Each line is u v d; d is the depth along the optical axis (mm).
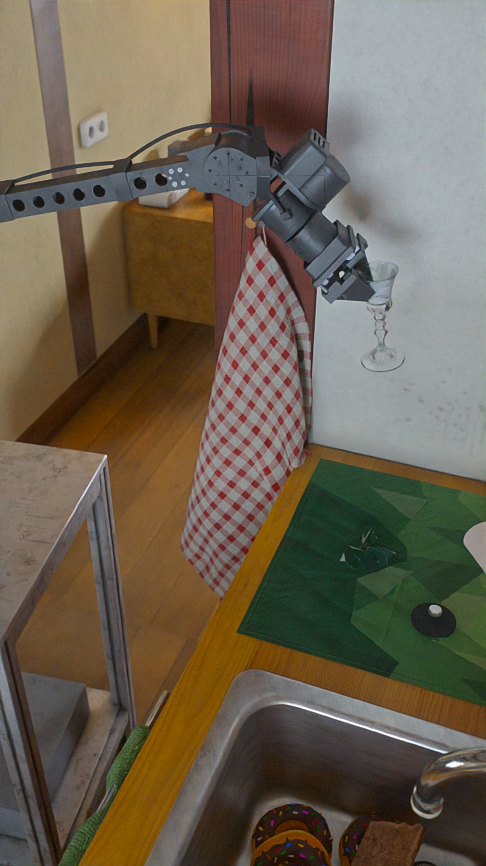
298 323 1402
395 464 1484
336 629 1183
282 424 1442
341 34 1138
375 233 1275
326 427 1506
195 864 977
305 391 1474
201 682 1113
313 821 1106
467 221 1215
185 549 1736
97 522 1653
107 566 1709
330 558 1295
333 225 1062
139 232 3204
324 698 1090
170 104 3375
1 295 2588
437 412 1407
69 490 1506
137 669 2241
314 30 1147
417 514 1377
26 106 2502
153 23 3107
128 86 3035
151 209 3167
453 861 1105
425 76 1129
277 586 1248
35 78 2514
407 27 1104
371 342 1379
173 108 3408
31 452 1594
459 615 1204
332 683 1112
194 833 956
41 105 2571
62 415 3095
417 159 1192
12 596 1303
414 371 1380
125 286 3348
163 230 3162
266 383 1412
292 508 1390
